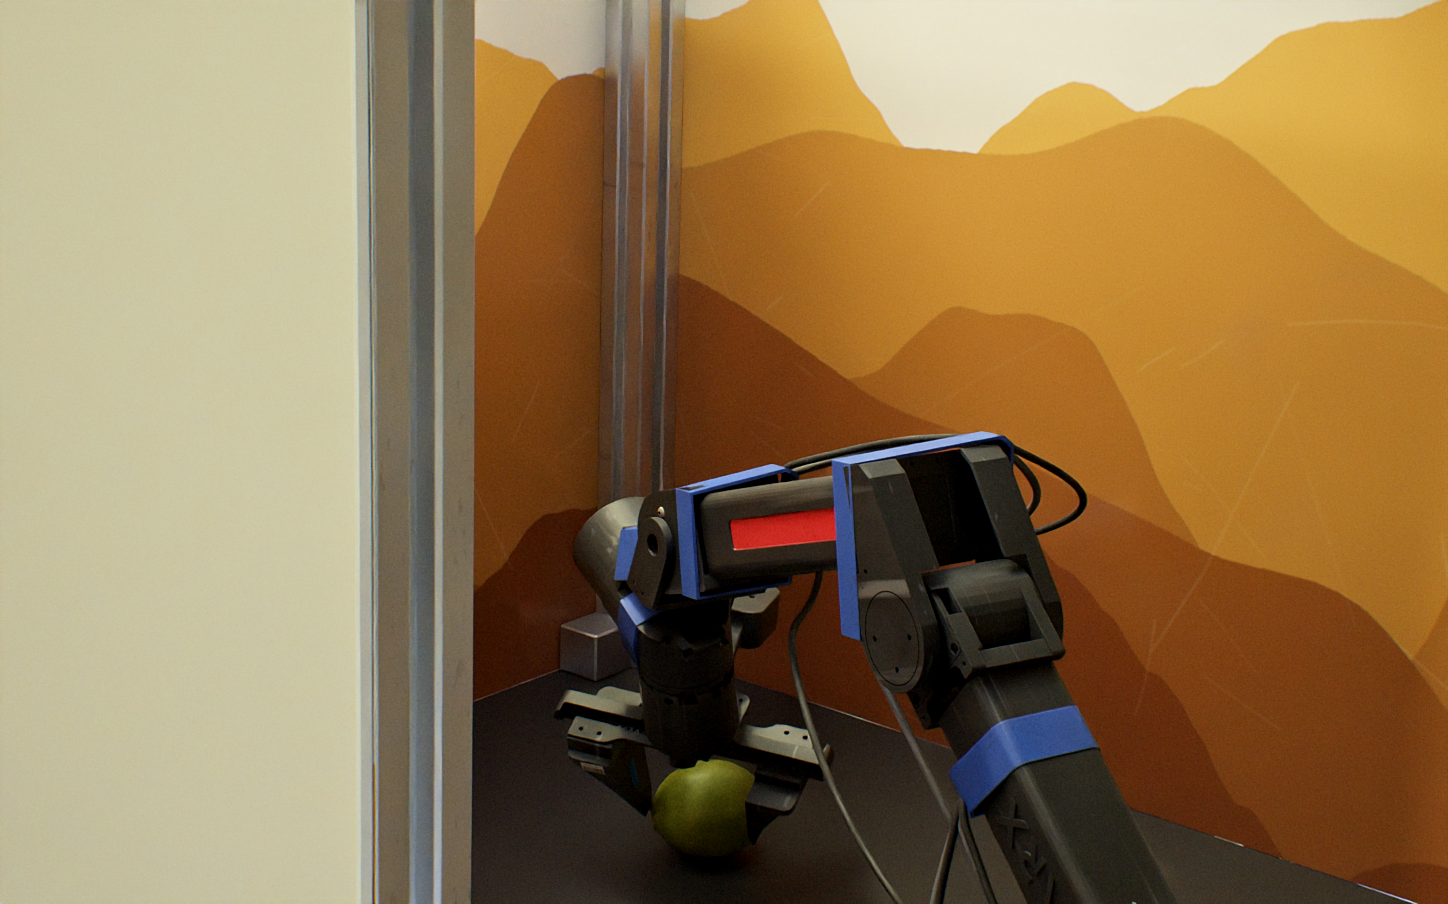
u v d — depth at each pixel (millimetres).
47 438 930
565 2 2141
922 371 2109
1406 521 1894
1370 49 1843
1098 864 1491
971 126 2040
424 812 903
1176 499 1998
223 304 865
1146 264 1975
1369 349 1885
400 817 887
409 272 845
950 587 1555
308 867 893
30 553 947
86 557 930
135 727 932
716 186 2193
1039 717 1531
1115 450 2020
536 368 2198
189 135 859
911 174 2080
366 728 869
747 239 2185
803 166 2138
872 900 1925
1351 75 1855
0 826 987
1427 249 1847
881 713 2198
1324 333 1903
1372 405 1892
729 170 2182
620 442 2262
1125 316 1993
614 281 2222
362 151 820
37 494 939
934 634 1540
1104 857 1494
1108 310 2001
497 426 2180
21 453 939
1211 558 1990
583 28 2160
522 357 2184
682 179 2213
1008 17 2003
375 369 841
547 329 2198
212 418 878
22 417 935
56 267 909
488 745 2145
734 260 2197
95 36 875
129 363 897
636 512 1863
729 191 2186
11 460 943
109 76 875
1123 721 2062
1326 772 1969
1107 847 1498
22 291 922
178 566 902
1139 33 1943
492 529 2199
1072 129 1989
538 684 2257
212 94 849
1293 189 1896
